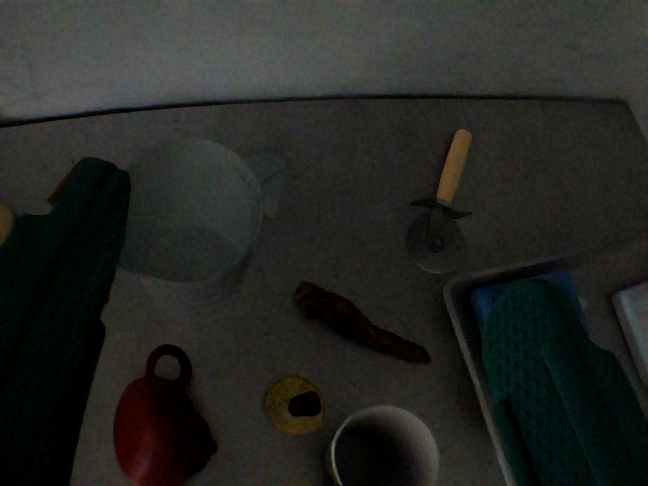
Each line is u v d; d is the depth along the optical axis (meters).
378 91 0.637
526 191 0.653
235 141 0.529
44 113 0.446
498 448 0.468
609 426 0.092
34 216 0.066
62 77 0.417
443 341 0.525
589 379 0.102
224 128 0.530
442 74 0.643
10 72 0.373
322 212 0.535
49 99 0.433
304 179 0.543
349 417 0.352
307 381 0.444
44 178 0.419
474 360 0.527
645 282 0.630
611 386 0.102
